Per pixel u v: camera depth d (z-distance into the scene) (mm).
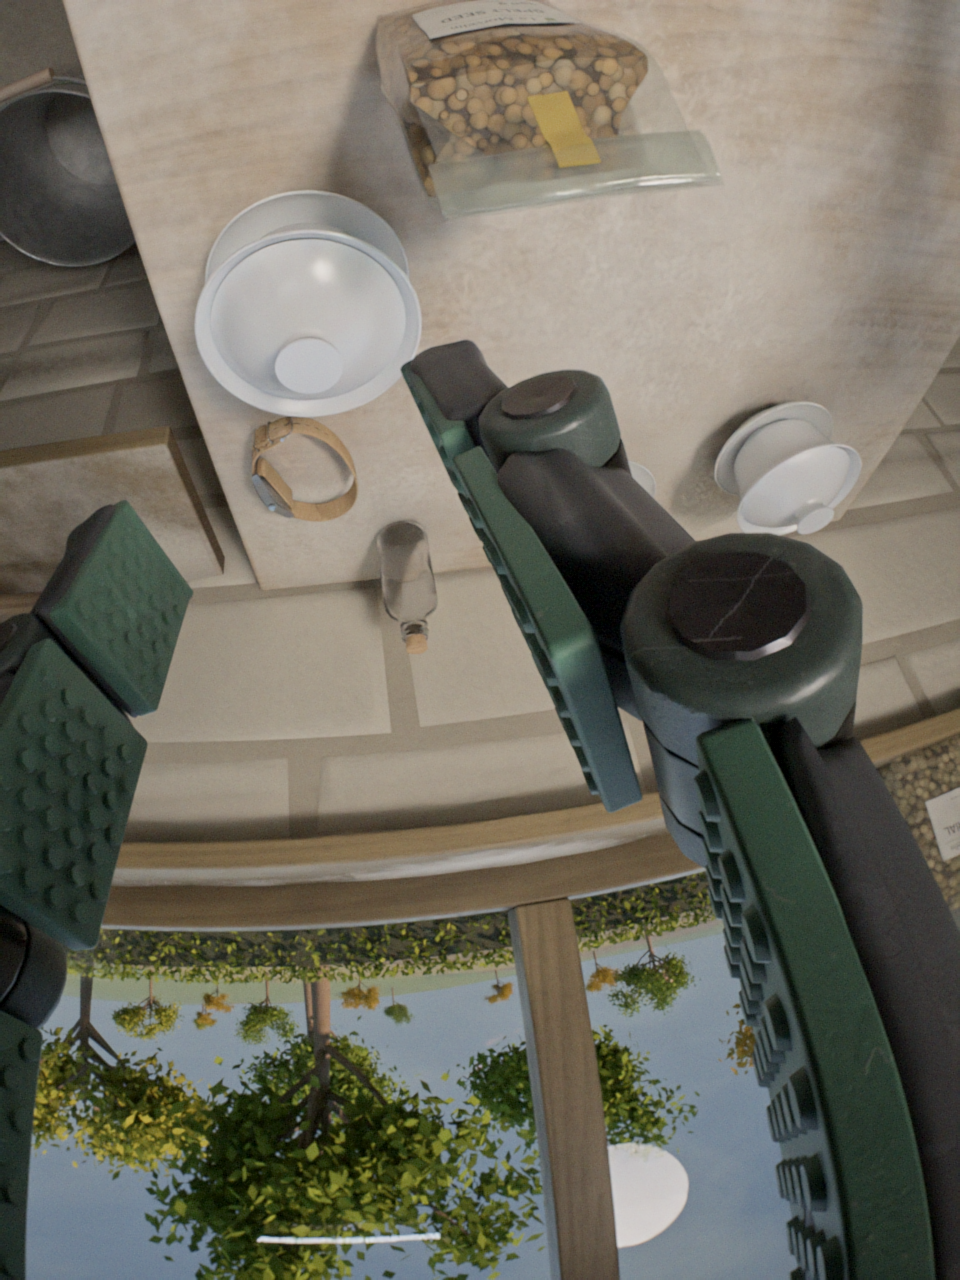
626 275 326
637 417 415
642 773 435
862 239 303
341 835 399
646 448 440
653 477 427
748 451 400
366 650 519
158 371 790
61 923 60
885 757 377
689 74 239
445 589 552
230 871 397
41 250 915
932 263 312
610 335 359
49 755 71
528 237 308
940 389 662
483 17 171
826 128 253
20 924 61
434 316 345
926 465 582
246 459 423
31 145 923
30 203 928
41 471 448
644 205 294
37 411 763
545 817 392
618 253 315
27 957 58
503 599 540
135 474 459
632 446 438
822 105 243
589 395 67
